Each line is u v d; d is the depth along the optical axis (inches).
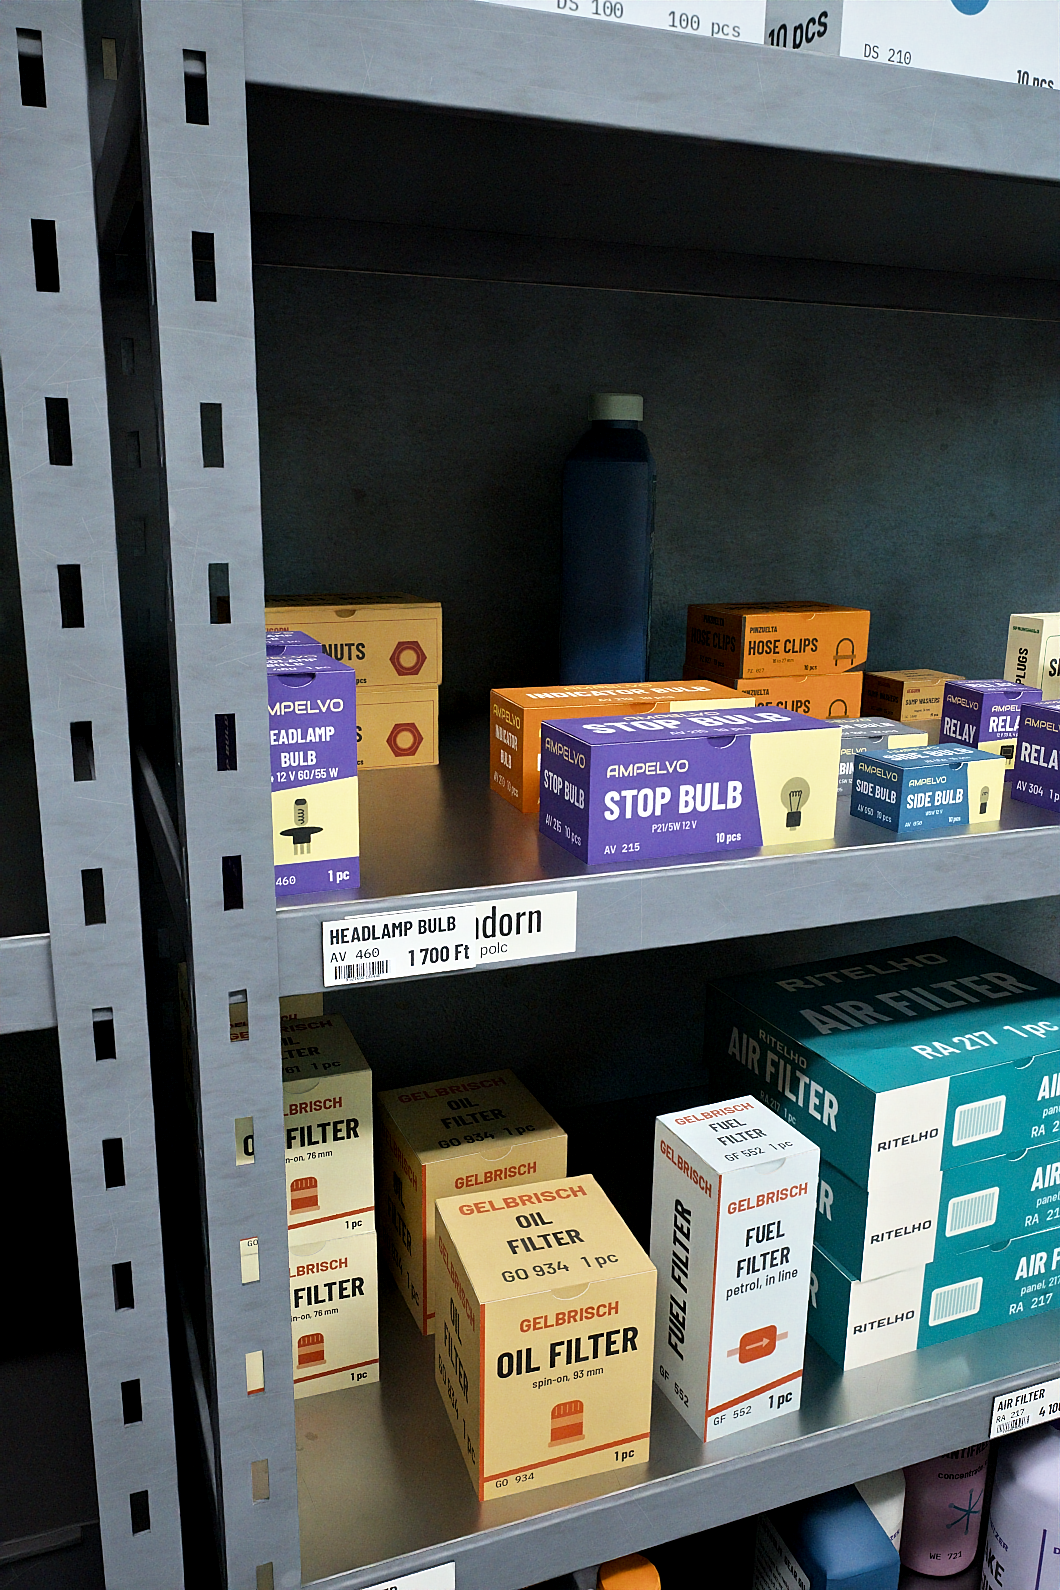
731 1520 28.31
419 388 36.19
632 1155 40.63
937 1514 41.13
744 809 24.94
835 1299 31.03
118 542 32.91
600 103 19.81
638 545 33.88
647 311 38.09
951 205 31.01
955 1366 31.17
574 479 33.64
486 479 37.53
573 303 37.21
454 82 18.96
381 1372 30.67
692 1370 28.74
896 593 43.73
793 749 25.04
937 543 43.84
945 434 42.91
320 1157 28.45
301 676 21.20
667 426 39.20
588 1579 34.48
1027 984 35.20
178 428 18.63
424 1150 31.37
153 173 17.72
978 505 44.08
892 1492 38.06
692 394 39.25
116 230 29.23
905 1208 30.29
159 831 27.14
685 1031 44.94
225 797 20.19
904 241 35.79
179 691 19.54
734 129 20.69
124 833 19.75
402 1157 32.40
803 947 45.94
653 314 38.18
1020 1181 31.73
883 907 25.69
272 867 20.75
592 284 36.64
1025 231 34.11
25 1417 28.84
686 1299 28.69
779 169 27.64
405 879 22.89
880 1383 30.55
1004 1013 33.26
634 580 34.09
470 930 22.37
